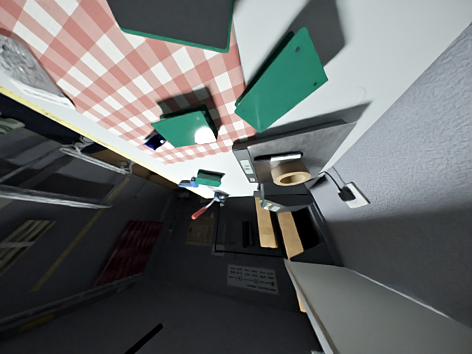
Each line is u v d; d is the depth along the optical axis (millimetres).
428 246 201
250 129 271
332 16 126
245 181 570
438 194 180
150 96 210
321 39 141
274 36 140
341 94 197
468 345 133
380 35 136
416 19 125
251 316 1348
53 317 1172
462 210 159
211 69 171
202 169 467
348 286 278
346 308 197
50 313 1161
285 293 1576
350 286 278
